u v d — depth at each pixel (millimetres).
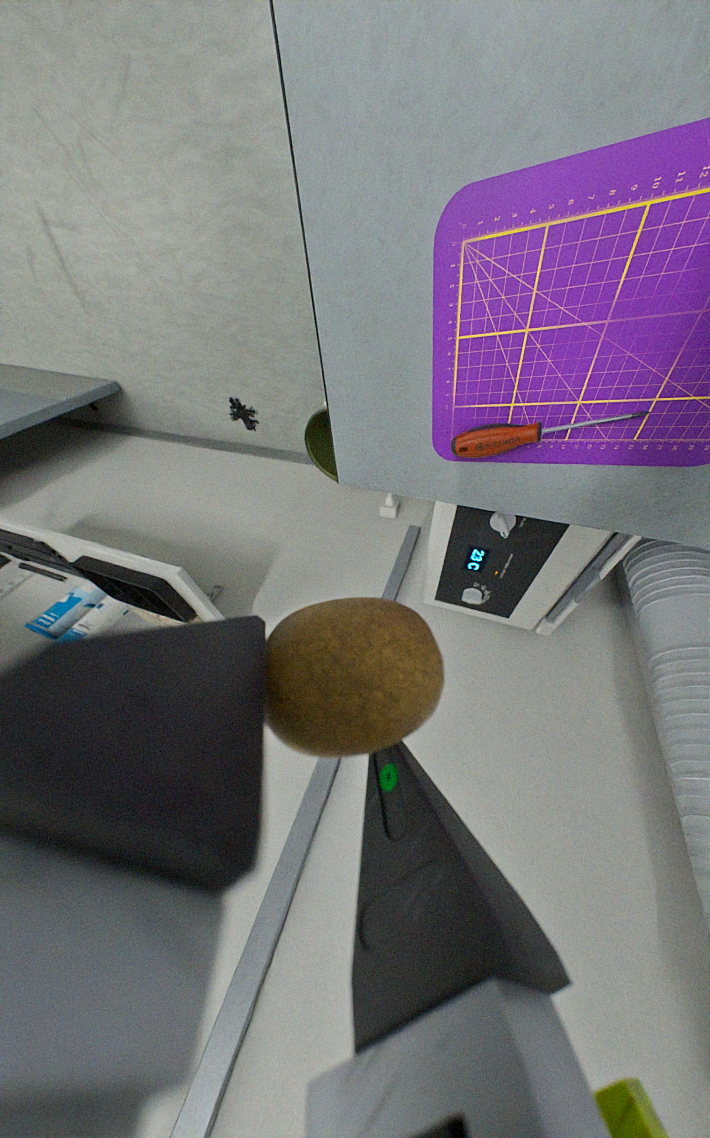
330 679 57
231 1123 358
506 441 248
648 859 497
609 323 195
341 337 253
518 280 194
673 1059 378
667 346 194
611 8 128
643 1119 50
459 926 50
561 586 588
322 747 58
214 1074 364
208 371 1274
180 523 1120
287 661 60
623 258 174
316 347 1066
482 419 263
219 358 1215
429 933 52
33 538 706
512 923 52
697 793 366
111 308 1205
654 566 554
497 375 235
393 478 343
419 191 181
